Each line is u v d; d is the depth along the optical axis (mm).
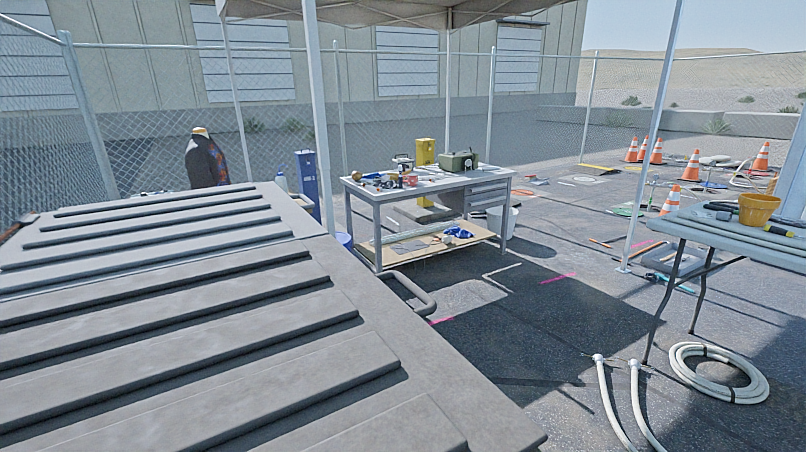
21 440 485
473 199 2909
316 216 3716
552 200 4770
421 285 2807
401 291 2732
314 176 3579
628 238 2845
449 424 473
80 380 561
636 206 2744
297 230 1194
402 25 3919
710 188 5121
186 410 504
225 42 3144
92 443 459
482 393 543
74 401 525
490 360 2022
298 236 1145
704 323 2278
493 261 3159
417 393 546
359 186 2654
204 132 2549
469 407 519
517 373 1925
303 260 983
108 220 1319
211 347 628
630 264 3012
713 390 1736
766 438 1535
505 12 3488
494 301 2573
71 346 645
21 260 983
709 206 1867
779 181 2804
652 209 4484
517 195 5024
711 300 2514
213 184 2523
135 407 533
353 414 513
